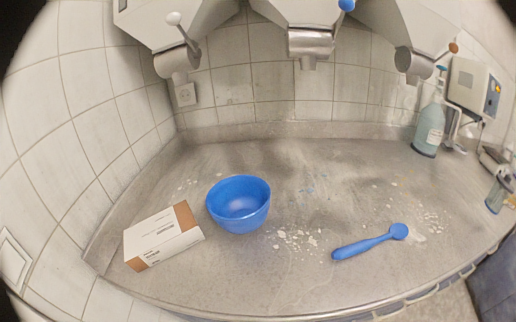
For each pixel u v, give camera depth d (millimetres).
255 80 554
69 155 181
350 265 260
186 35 248
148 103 445
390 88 537
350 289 225
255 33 448
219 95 584
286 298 227
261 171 503
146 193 429
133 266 234
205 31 319
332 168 497
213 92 575
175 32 247
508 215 205
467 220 267
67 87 140
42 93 81
